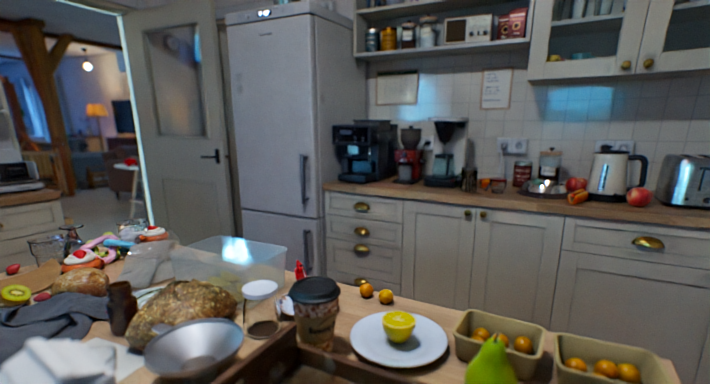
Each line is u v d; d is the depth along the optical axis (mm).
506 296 1847
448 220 1902
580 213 1589
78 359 377
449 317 732
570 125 2058
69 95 9860
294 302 583
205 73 2508
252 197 2402
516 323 627
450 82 2307
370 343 635
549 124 2105
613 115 1960
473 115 2286
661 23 1542
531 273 1766
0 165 1868
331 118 2226
